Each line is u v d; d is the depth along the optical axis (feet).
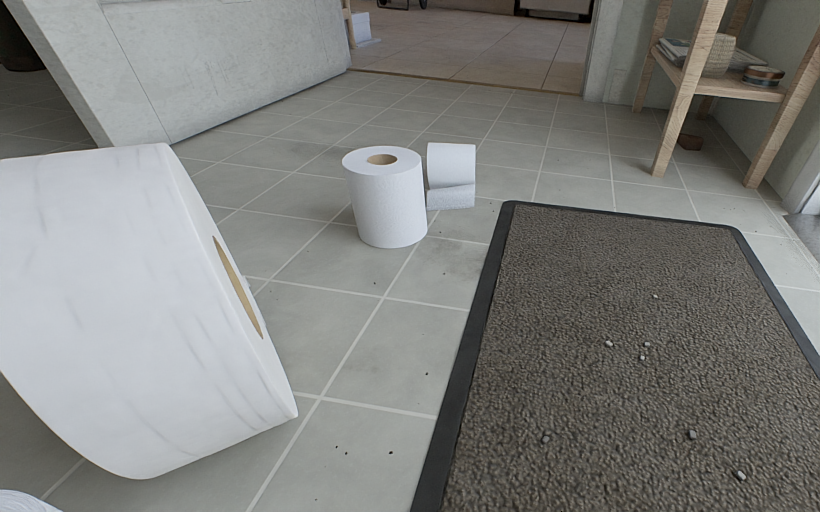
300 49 3.574
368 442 1.112
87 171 0.697
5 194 0.629
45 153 2.356
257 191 2.178
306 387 1.236
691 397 1.285
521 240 1.944
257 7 3.032
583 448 1.122
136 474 0.765
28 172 0.672
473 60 5.427
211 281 0.699
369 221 1.752
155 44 2.344
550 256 1.854
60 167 0.693
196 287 0.687
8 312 0.575
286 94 3.487
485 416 1.179
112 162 0.730
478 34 7.355
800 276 1.904
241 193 2.149
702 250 1.989
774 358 1.446
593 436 1.153
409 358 1.353
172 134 2.530
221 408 0.767
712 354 1.440
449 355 1.375
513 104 3.875
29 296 0.587
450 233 1.984
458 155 2.191
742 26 3.364
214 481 1.004
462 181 2.253
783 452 1.156
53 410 0.610
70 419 0.626
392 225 1.763
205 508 0.955
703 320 1.580
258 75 3.145
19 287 0.584
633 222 2.163
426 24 7.921
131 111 2.271
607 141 3.223
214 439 0.817
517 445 1.115
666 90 4.019
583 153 2.975
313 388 1.235
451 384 1.274
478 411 1.191
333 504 0.982
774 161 2.752
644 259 1.889
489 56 5.735
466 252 1.865
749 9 3.284
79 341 0.611
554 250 1.895
